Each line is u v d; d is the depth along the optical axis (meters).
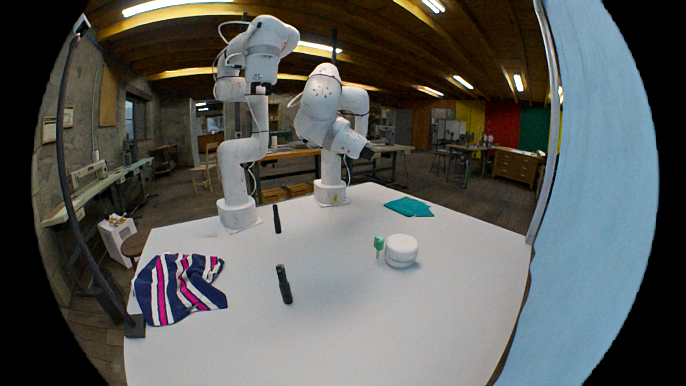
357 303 0.321
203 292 0.279
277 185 3.402
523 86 3.635
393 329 0.258
